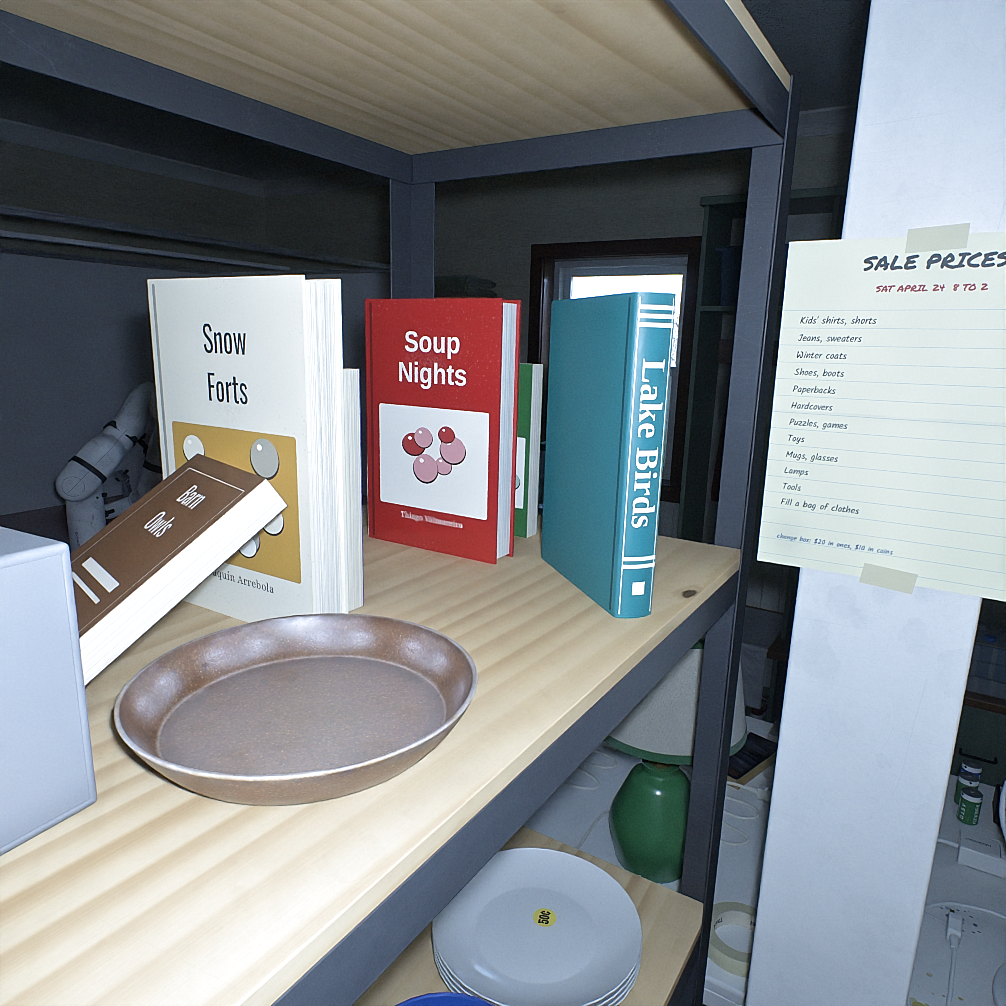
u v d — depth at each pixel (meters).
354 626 0.457
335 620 0.458
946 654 0.603
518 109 0.680
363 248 4.019
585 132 0.742
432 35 0.519
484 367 0.631
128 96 0.575
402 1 0.468
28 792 0.286
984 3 0.516
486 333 0.624
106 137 3.377
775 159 0.657
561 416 0.623
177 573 0.388
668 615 0.551
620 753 1.508
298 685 0.413
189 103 0.619
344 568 0.494
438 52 0.549
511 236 3.520
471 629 0.514
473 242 3.639
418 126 0.744
